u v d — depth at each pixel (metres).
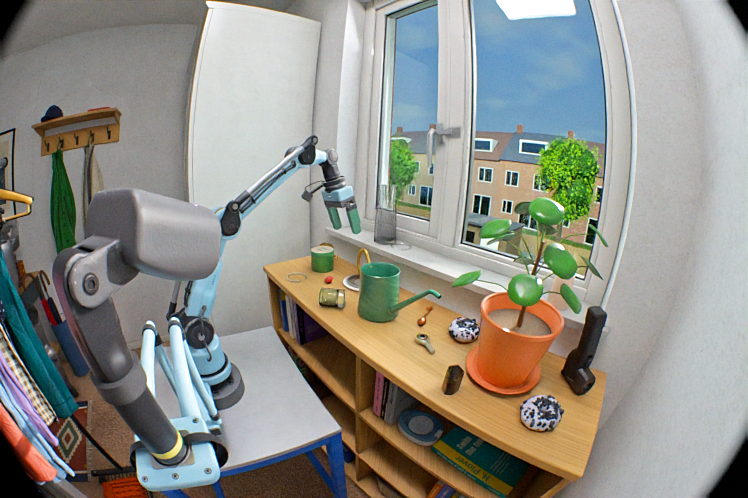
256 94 0.913
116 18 0.644
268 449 0.399
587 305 0.501
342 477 0.566
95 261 0.063
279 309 1.019
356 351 0.552
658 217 0.304
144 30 0.913
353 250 1.045
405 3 0.776
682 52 0.152
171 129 1.356
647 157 0.304
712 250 0.156
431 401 0.403
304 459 0.953
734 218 0.097
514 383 0.400
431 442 0.533
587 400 0.330
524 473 0.397
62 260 0.051
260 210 1.066
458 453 0.487
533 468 0.404
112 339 0.071
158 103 1.225
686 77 0.170
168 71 1.189
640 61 0.250
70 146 0.793
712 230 0.162
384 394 0.606
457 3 0.615
